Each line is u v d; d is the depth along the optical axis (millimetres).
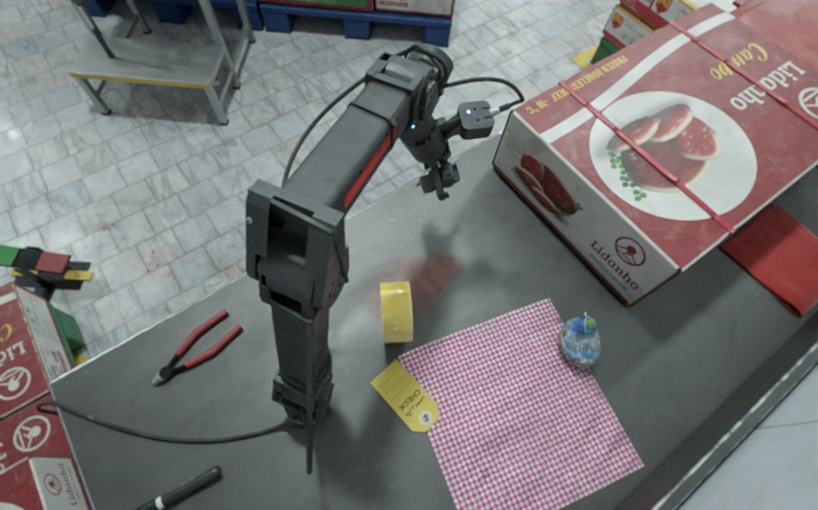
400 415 717
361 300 805
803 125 811
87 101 2101
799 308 820
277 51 2304
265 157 1996
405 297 699
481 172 946
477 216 896
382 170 1989
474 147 976
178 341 759
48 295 1655
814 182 970
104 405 708
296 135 2059
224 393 724
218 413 710
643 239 694
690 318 815
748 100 834
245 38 2338
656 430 725
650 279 726
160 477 666
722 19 939
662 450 711
